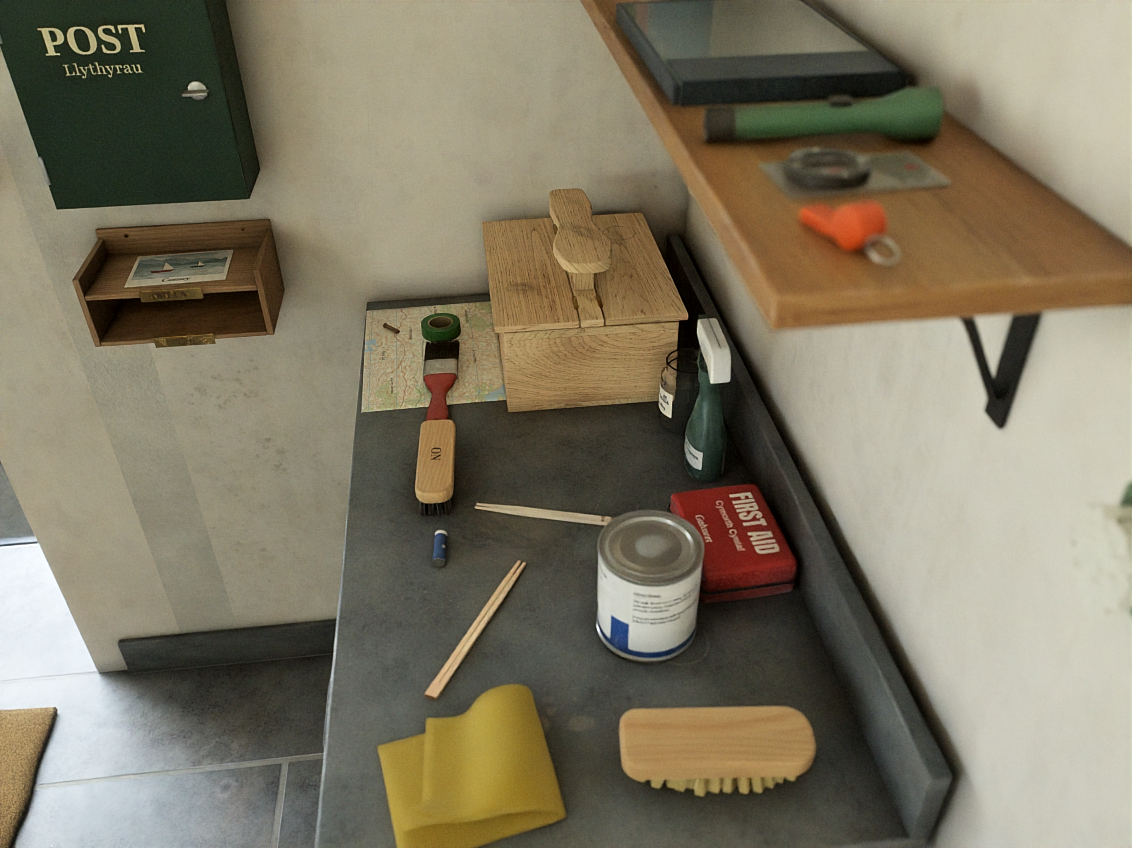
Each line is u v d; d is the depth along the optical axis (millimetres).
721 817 853
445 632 1029
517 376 1322
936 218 581
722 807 860
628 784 880
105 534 1874
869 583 966
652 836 839
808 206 597
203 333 1486
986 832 769
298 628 2073
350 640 1021
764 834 839
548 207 1585
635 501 1200
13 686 2069
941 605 815
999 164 651
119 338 1475
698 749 856
